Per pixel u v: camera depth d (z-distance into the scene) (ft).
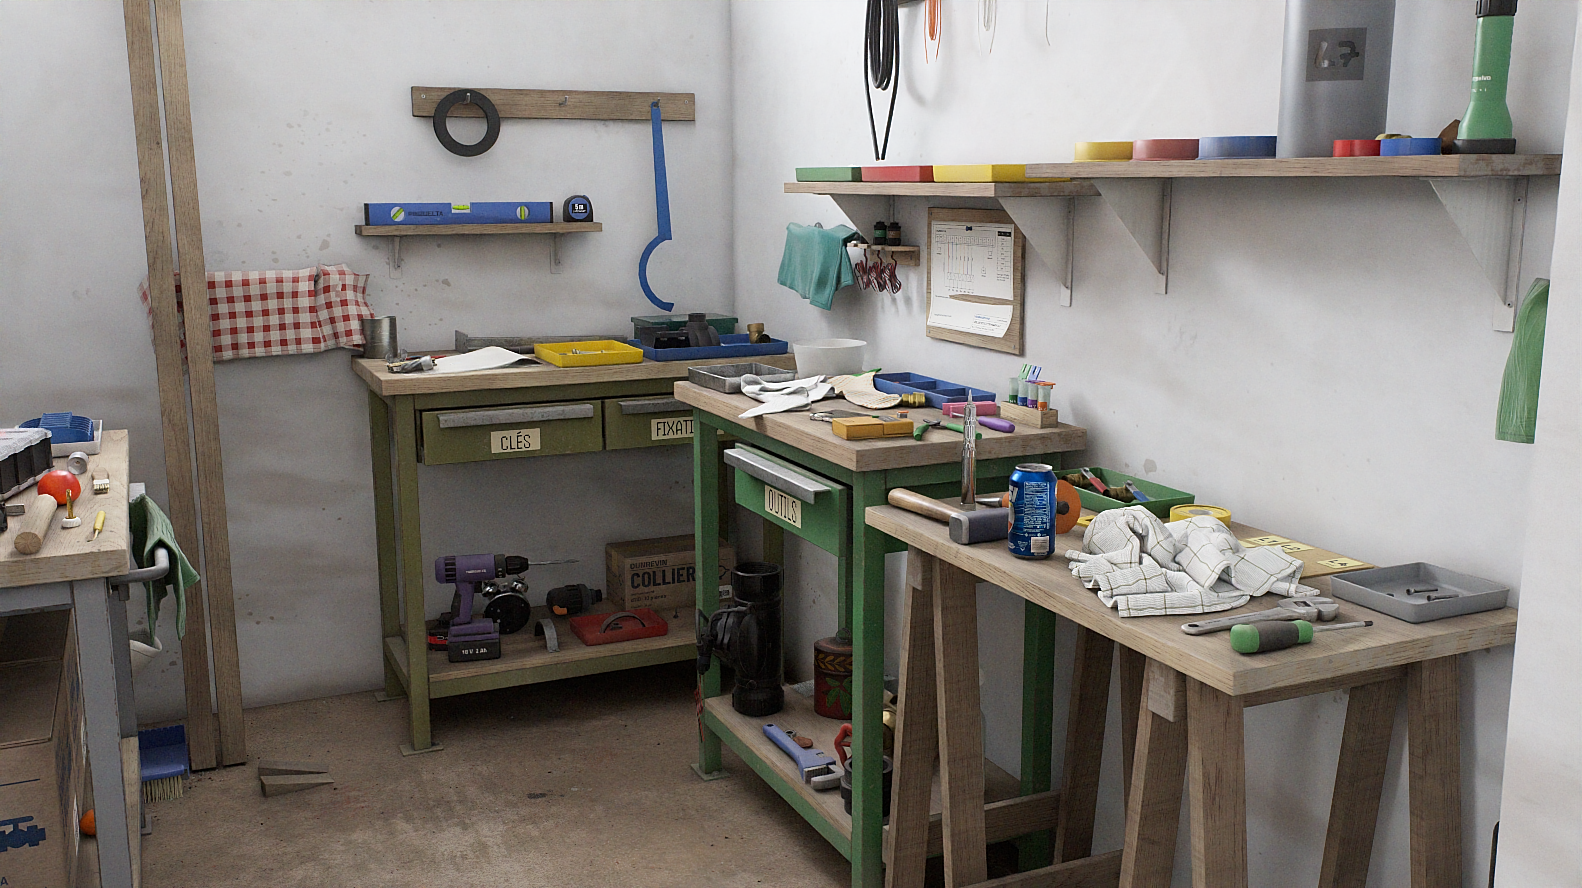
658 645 11.245
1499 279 5.452
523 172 11.681
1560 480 3.698
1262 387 6.722
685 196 12.295
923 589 6.828
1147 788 5.461
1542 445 3.736
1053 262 8.000
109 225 10.495
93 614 6.265
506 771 10.235
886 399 8.721
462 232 11.170
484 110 11.288
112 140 10.411
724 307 12.618
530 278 11.852
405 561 10.296
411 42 11.152
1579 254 3.600
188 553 10.198
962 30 8.860
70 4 10.163
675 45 12.034
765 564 9.784
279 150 10.886
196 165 10.667
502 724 11.112
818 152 10.847
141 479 10.873
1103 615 5.428
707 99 12.231
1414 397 5.925
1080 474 7.478
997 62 8.534
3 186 10.178
